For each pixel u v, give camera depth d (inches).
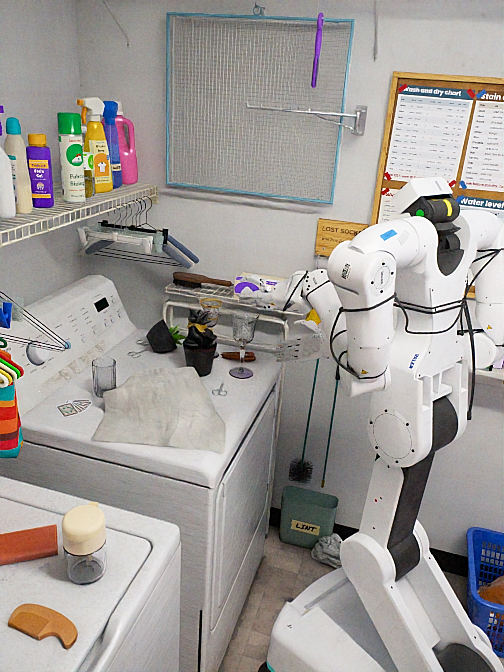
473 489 83.78
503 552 84.34
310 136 72.20
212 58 72.18
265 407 70.67
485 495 83.57
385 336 43.92
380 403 51.74
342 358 48.94
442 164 68.57
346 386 48.66
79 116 62.34
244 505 67.83
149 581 41.38
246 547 74.59
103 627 37.91
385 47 66.13
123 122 76.12
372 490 56.72
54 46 72.12
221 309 82.92
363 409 84.22
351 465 88.39
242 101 73.05
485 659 56.59
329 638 61.05
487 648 57.23
